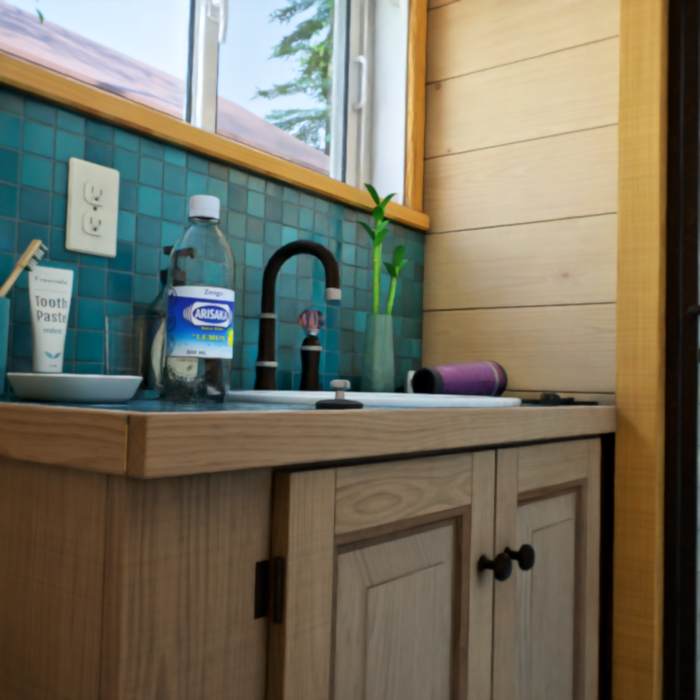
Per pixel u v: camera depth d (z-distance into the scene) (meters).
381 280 1.484
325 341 1.343
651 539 1.154
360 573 0.673
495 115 1.533
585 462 1.116
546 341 1.442
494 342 1.507
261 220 1.212
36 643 0.540
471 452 0.830
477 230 1.544
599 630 1.219
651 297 1.174
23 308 0.886
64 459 0.510
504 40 1.530
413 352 1.578
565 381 1.415
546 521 1.010
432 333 1.595
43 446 0.526
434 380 1.229
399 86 1.583
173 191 1.068
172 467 0.476
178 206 1.075
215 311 0.782
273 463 0.551
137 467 0.463
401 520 0.717
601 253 1.387
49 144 0.914
